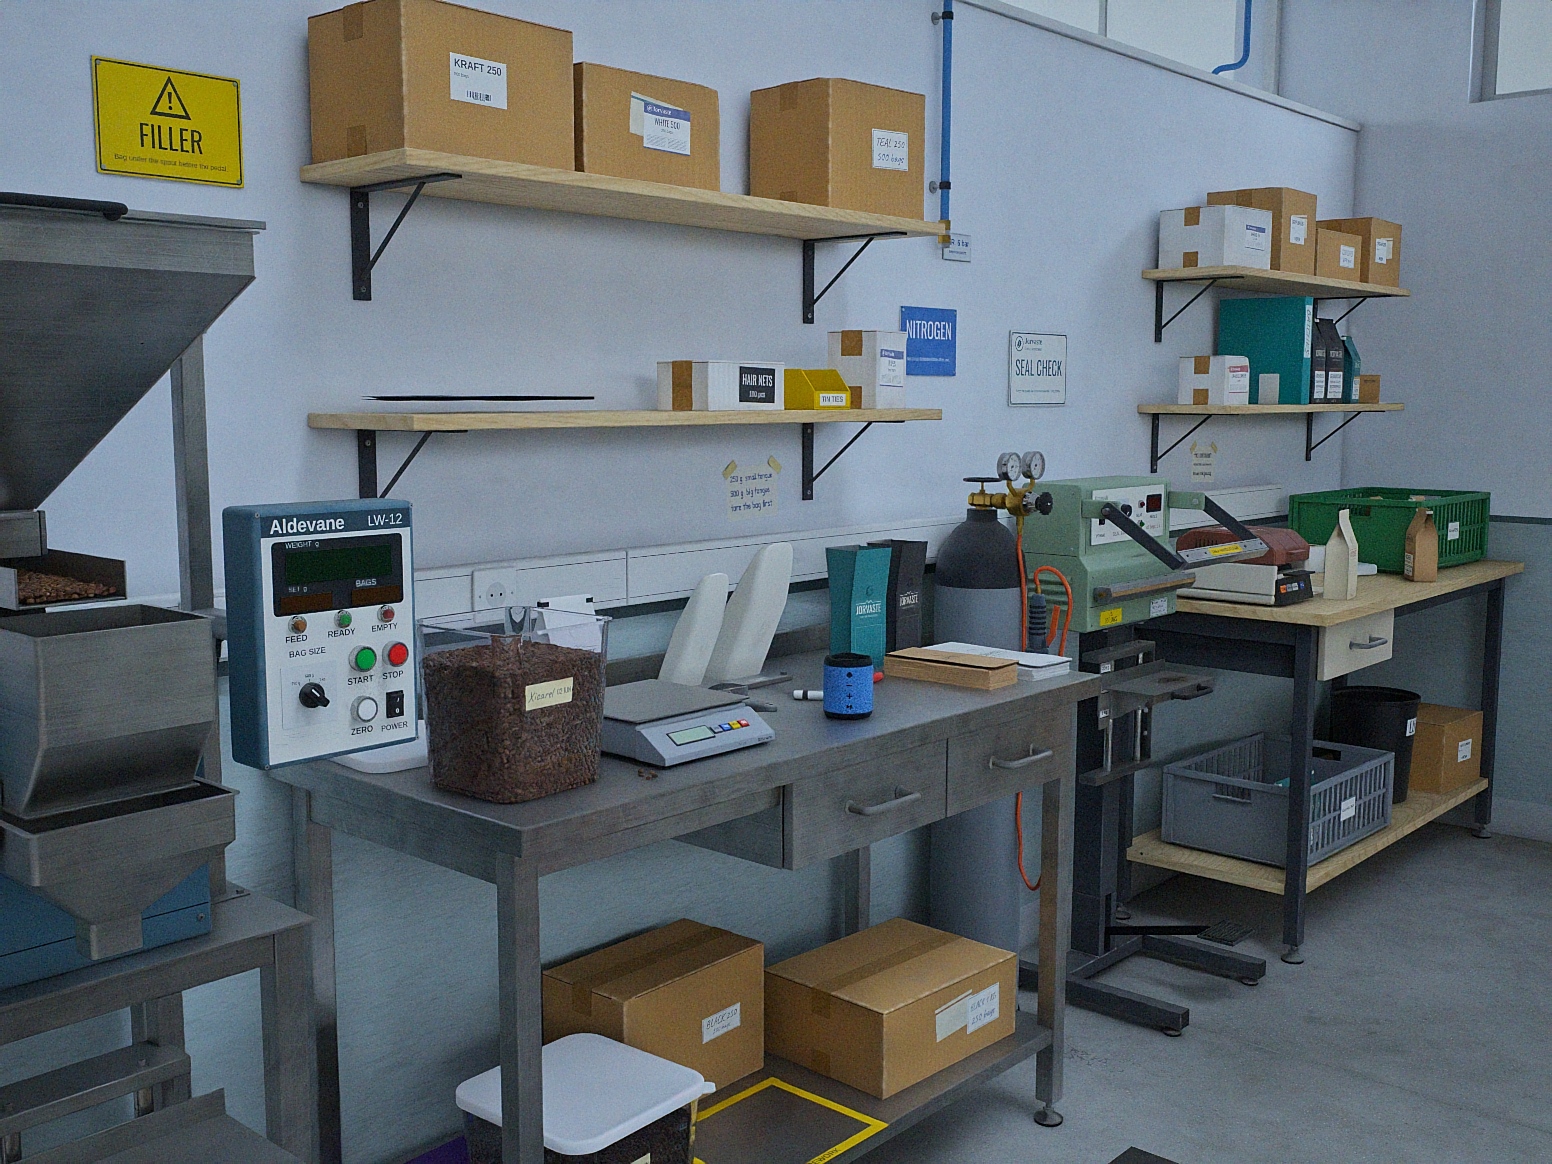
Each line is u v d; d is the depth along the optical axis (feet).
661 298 9.211
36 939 5.323
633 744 7.211
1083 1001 11.868
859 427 10.725
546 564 8.524
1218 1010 11.699
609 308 8.909
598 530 8.988
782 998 9.286
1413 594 13.531
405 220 7.832
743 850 7.782
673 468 9.404
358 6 6.967
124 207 4.859
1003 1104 10.148
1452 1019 11.538
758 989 9.101
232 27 7.056
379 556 5.572
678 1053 8.593
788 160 9.306
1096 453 13.172
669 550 9.230
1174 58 18.598
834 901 10.958
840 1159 8.193
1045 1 19.707
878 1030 8.756
